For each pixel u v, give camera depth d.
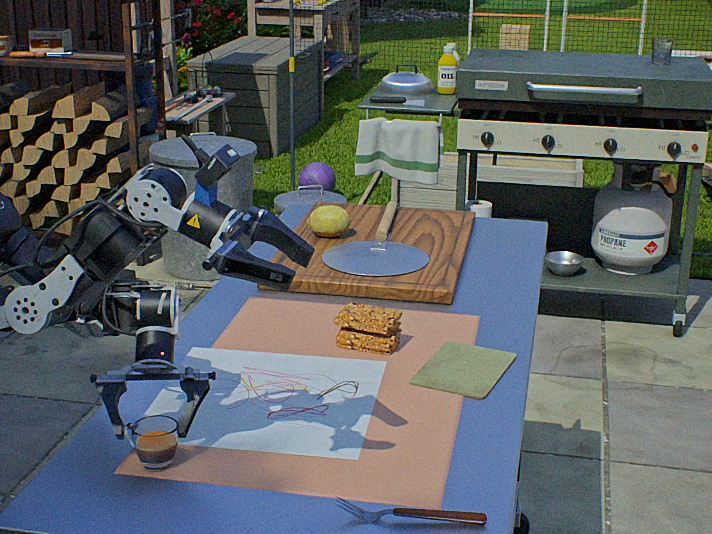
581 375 3.946
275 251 2.437
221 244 1.267
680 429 3.564
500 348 1.945
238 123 6.924
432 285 2.158
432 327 2.032
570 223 4.743
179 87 7.763
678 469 3.329
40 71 7.073
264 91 6.815
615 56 4.436
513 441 1.623
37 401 3.698
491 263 2.378
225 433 1.633
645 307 4.587
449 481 1.512
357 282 2.170
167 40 6.367
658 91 3.971
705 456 3.399
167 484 1.496
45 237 1.283
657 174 4.329
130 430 1.640
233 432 1.636
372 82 9.468
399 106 4.225
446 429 1.655
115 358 4.035
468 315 2.091
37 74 7.071
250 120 6.892
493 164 6.237
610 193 4.368
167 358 1.567
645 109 4.014
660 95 3.974
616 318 4.467
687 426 3.585
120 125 4.791
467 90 4.111
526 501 3.138
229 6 8.933
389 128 4.209
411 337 1.986
